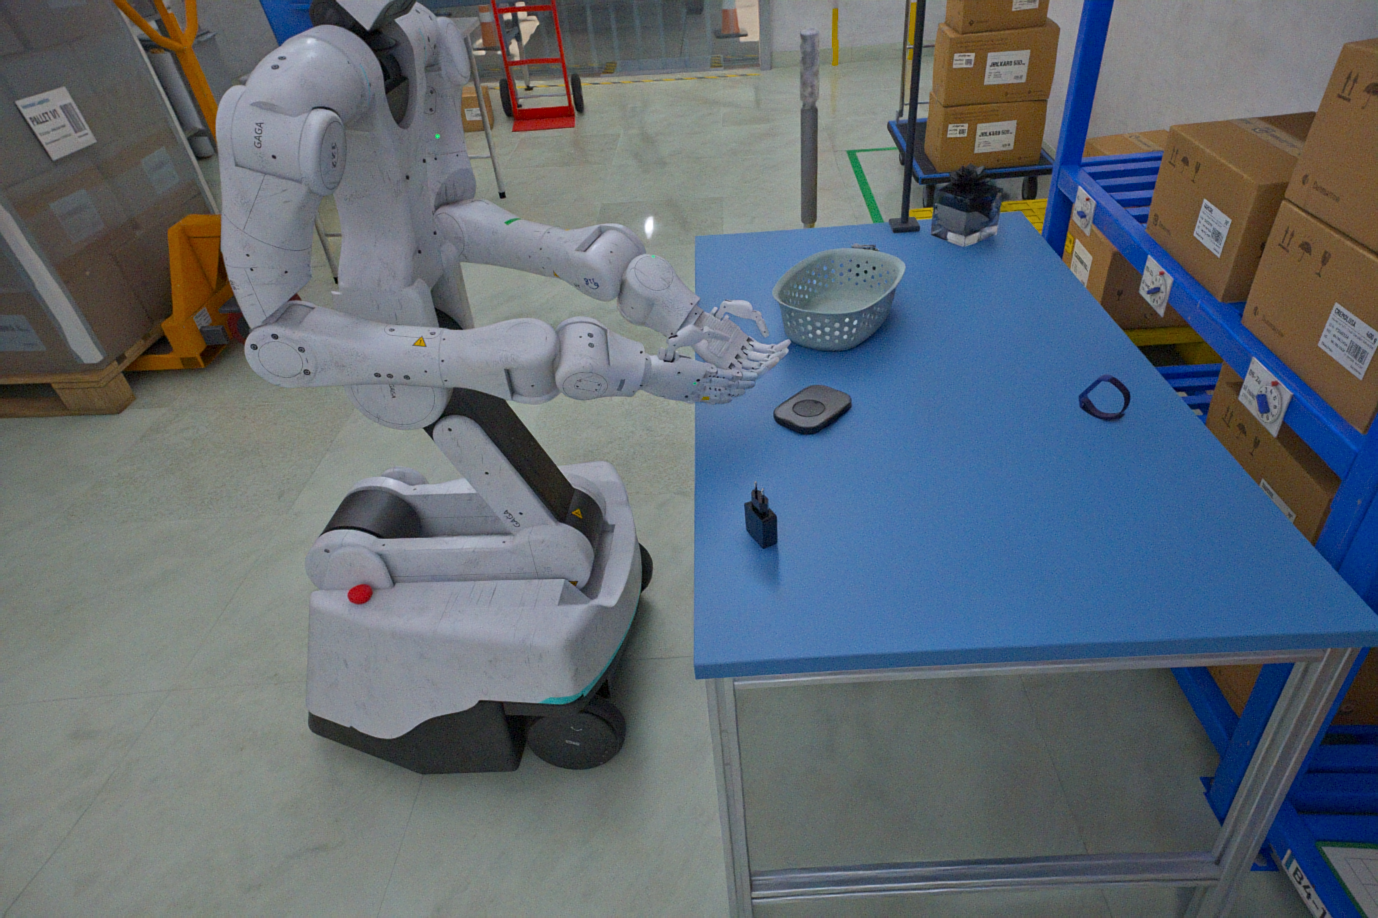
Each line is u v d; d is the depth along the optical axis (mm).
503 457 1508
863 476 1253
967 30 3555
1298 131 1589
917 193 4219
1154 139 2721
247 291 1091
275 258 1072
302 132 996
